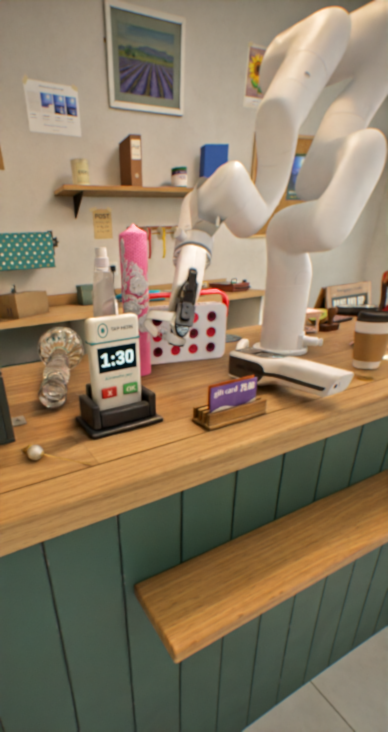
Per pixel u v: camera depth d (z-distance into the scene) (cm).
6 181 195.5
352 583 85.5
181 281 61.7
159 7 200.3
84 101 198.9
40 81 187.6
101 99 202.1
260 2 222.6
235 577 50.3
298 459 57.7
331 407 54.5
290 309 78.8
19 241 193.7
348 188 64.2
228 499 53.2
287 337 81.4
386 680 101.8
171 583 50.0
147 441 48.0
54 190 207.0
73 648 49.6
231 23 219.2
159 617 45.4
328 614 85.7
